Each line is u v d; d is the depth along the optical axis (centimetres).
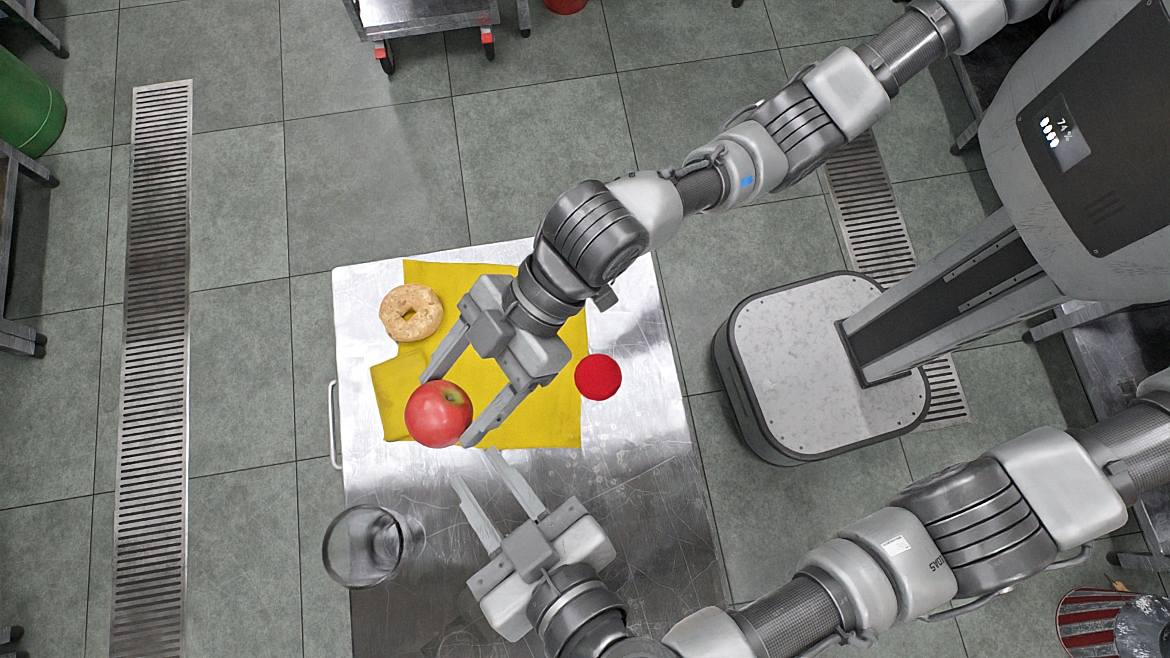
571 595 45.5
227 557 165.1
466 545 83.8
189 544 166.1
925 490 49.2
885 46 64.0
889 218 191.0
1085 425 172.6
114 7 216.7
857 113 65.7
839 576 46.2
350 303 93.7
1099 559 162.8
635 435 87.7
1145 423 48.1
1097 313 153.2
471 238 190.5
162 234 191.9
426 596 82.0
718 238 189.7
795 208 192.3
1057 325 165.8
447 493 85.7
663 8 214.3
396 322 90.1
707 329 181.6
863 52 64.7
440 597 82.0
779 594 46.7
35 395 178.0
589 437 87.7
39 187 197.0
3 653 159.0
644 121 201.6
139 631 160.1
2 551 166.1
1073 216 61.2
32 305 185.7
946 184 194.1
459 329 61.4
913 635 158.1
